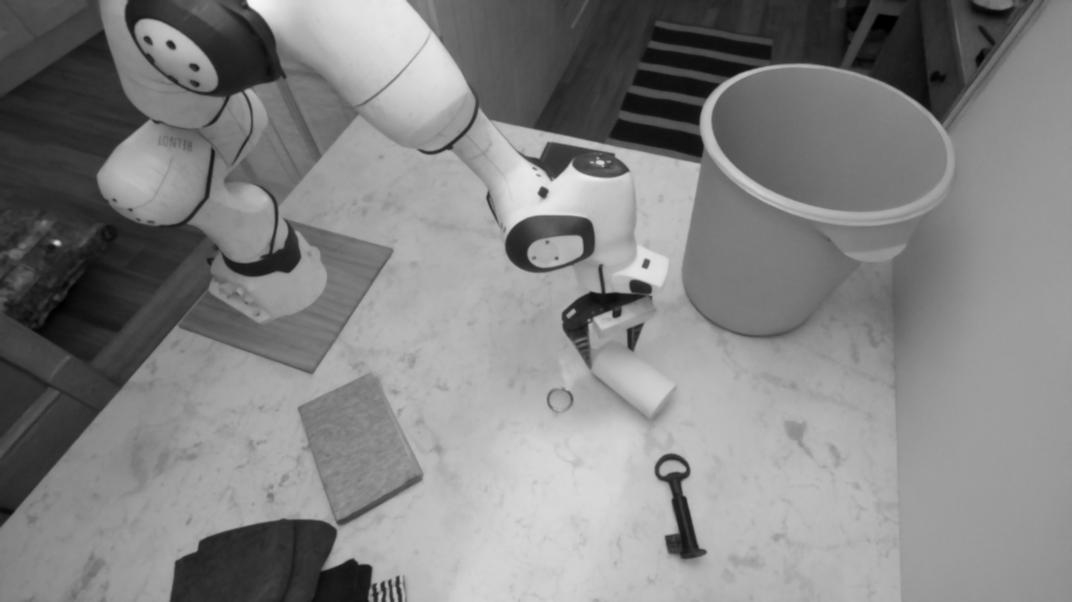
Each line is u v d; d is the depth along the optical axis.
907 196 0.734
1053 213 0.616
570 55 2.791
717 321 0.922
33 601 0.724
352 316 0.978
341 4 0.440
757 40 2.898
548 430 0.842
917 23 2.050
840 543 0.737
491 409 0.865
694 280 0.910
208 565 0.725
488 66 1.824
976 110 0.857
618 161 0.639
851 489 0.778
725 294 0.850
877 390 0.865
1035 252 0.627
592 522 0.762
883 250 0.640
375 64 0.467
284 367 0.921
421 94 0.493
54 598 0.726
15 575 0.744
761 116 0.847
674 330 0.941
